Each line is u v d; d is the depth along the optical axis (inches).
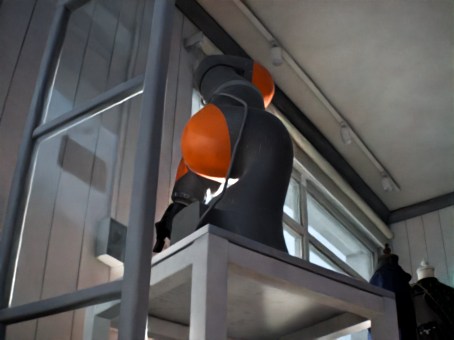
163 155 103.12
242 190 49.68
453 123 156.13
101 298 36.55
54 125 48.69
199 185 78.67
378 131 160.04
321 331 50.32
